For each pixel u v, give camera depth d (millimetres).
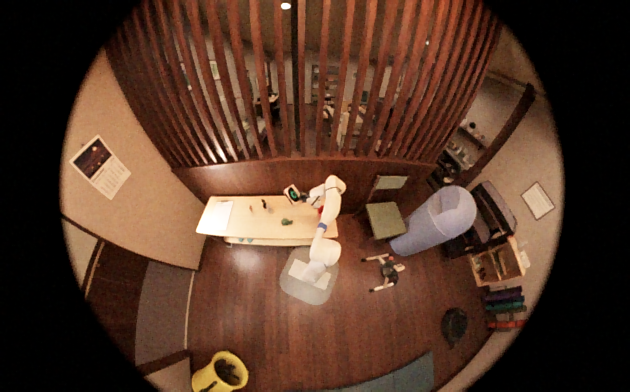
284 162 853
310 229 919
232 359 407
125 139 283
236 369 330
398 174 1024
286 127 674
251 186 1052
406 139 768
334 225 943
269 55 3119
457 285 789
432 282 927
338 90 521
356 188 1160
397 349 512
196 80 375
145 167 494
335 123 669
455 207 579
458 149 1405
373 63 3542
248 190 1095
